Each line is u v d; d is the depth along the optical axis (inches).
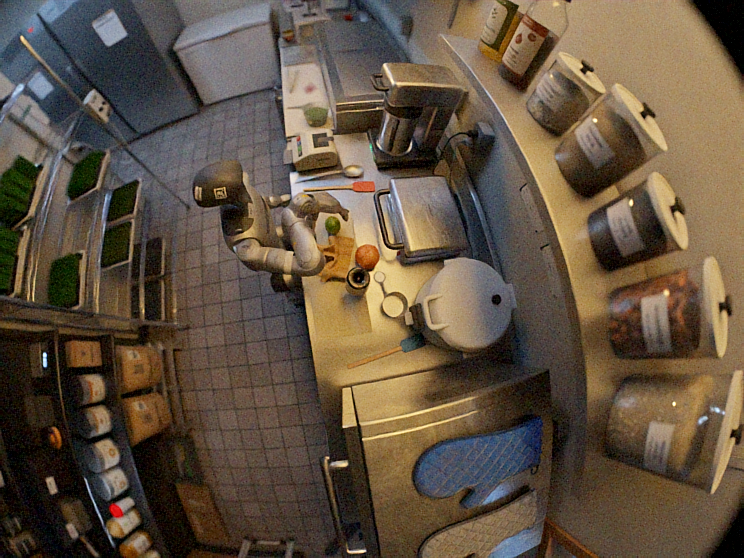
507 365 23.22
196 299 70.44
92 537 19.07
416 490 15.77
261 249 25.97
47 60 23.95
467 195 34.72
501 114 12.71
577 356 10.43
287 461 62.05
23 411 20.83
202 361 67.16
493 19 10.62
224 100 85.94
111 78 47.87
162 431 57.28
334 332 33.57
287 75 42.12
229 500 59.08
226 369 66.81
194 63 62.48
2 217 17.47
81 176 34.87
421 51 34.53
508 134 12.81
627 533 6.55
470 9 18.03
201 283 71.30
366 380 32.46
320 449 62.78
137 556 25.25
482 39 13.03
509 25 10.17
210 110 85.01
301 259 24.40
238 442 62.93
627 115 5.55
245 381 66.24
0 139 14.61
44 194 24.25
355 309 34.09
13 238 18.34
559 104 10.18
